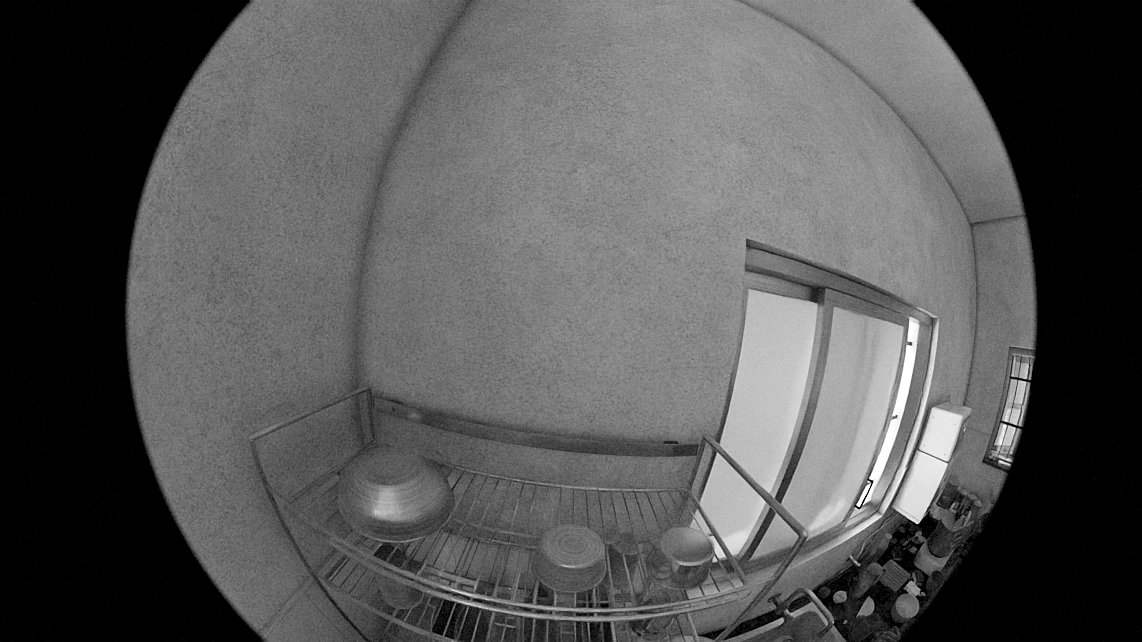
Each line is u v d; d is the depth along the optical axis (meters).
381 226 0.390
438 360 0.402
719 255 0.407
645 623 0.202
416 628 0.139
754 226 0.408
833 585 0.432
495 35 0.378
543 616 0.148
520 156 0.393
